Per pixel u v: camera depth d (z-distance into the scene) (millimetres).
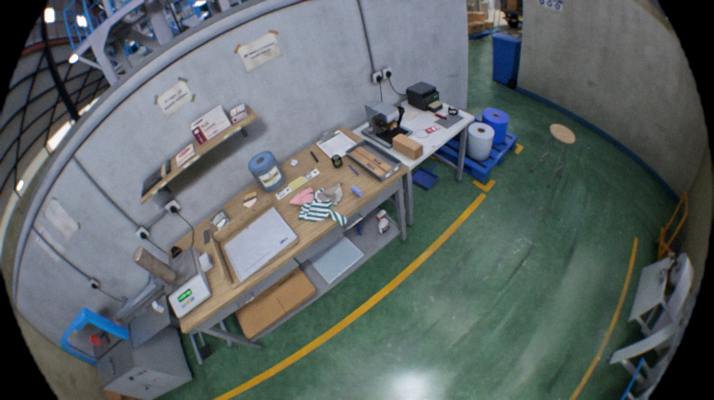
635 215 1415
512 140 2443
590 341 993
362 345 1598
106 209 998
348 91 1783
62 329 729
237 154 1508
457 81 2557
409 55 1923
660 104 966
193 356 1651
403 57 1899
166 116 1063
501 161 2432
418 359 1435
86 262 956
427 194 2400
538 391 951
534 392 961
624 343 754
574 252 1549
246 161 1580
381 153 1569
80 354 686
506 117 2280
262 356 1634
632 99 1465
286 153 1755
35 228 509
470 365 1297
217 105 1247
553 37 2158
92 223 939
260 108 1440
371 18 1505
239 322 1708
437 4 1738
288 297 1737
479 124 2281
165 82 962
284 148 1722
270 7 1085
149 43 2539
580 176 2017
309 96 1612
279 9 1124
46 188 570
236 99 1305
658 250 912
